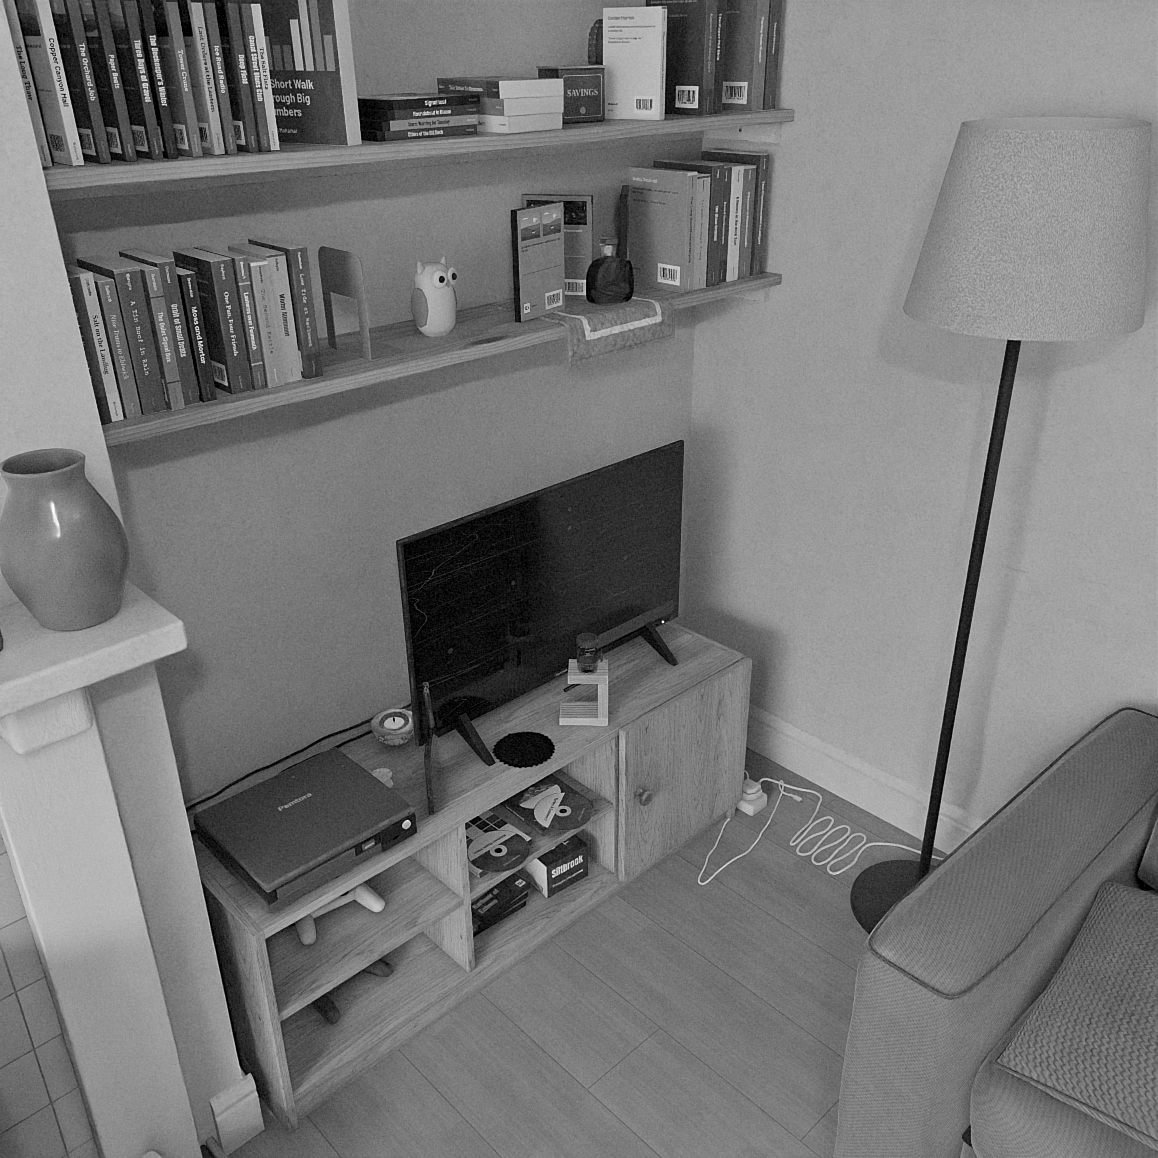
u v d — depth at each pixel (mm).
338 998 2034
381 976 2067
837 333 2275
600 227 2244
